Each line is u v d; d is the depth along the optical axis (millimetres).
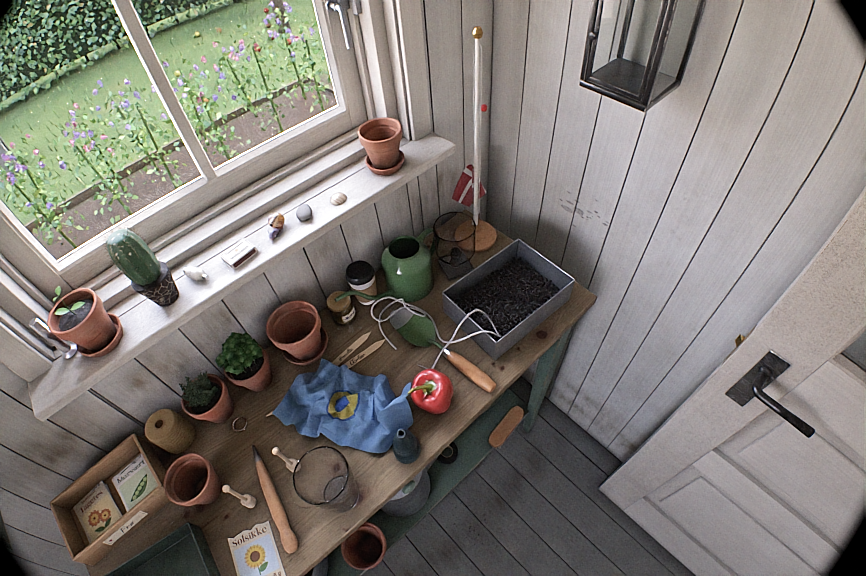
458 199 1071
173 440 788
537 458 1604
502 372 888
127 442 791
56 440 721
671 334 1014
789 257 684
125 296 712
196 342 840
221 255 738
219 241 782
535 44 848
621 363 1234
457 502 1531
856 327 515
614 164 872
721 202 734
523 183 1122
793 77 534
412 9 734
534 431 1669
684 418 922
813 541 773
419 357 925
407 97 854
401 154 877
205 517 749
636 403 1286
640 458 1163
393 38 768
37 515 767
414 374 901
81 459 786
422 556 1444
